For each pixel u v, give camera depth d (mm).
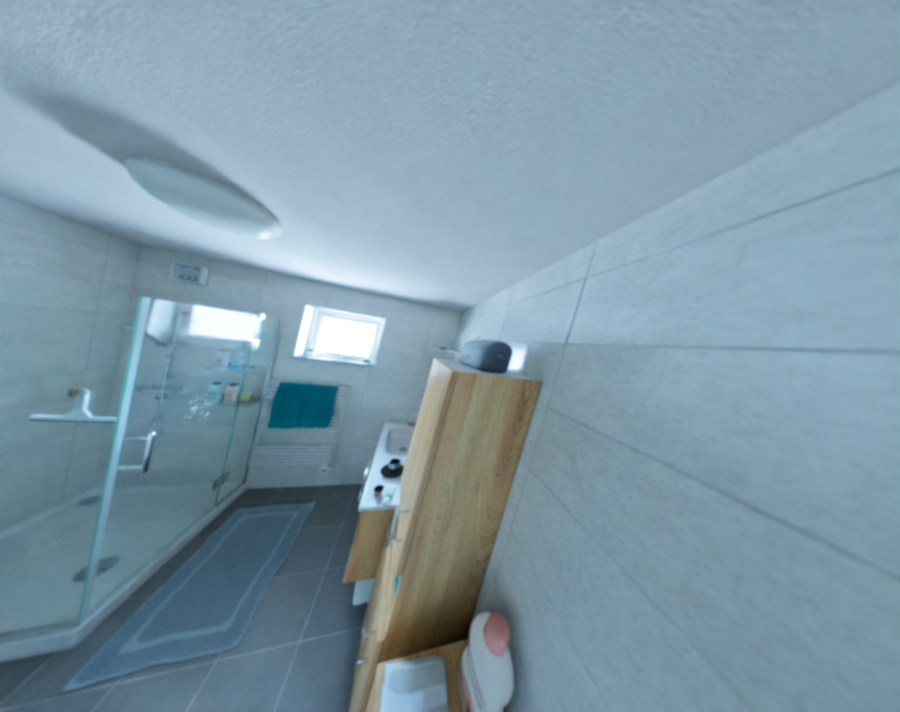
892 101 213
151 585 1022
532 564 492
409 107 306
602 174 364
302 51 262
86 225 1118
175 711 716
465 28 222
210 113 365
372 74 274
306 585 1116
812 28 190
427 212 547
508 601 534
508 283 995
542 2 199
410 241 724
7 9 266
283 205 622
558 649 389
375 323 1927
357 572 967
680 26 200
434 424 569
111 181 638
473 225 573
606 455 394
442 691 463
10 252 935
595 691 322
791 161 267
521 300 882
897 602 161
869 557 173
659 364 349
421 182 447
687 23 198
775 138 275
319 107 326
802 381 222
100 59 307
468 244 682
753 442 242
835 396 203
